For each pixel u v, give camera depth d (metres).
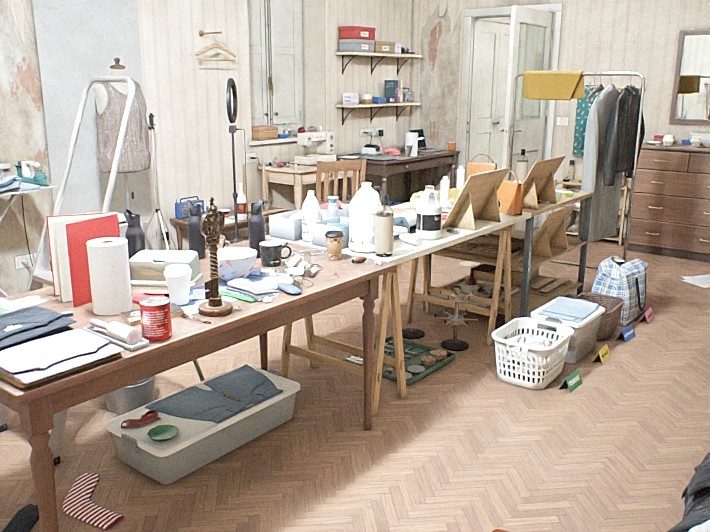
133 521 2.415
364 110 7.307
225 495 2.568
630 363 3.783
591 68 6.621
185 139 5.556
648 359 3.838
